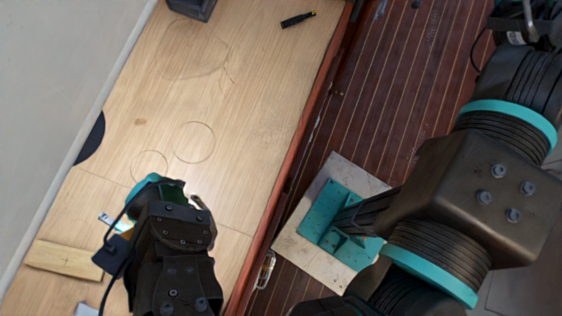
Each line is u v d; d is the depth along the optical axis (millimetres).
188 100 715
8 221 227
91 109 278
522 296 1111
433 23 1751
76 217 663
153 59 732
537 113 373
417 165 433
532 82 373
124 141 695
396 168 1595
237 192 678
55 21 189
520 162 329
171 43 740
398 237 366
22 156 212
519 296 1124
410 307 315
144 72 726
